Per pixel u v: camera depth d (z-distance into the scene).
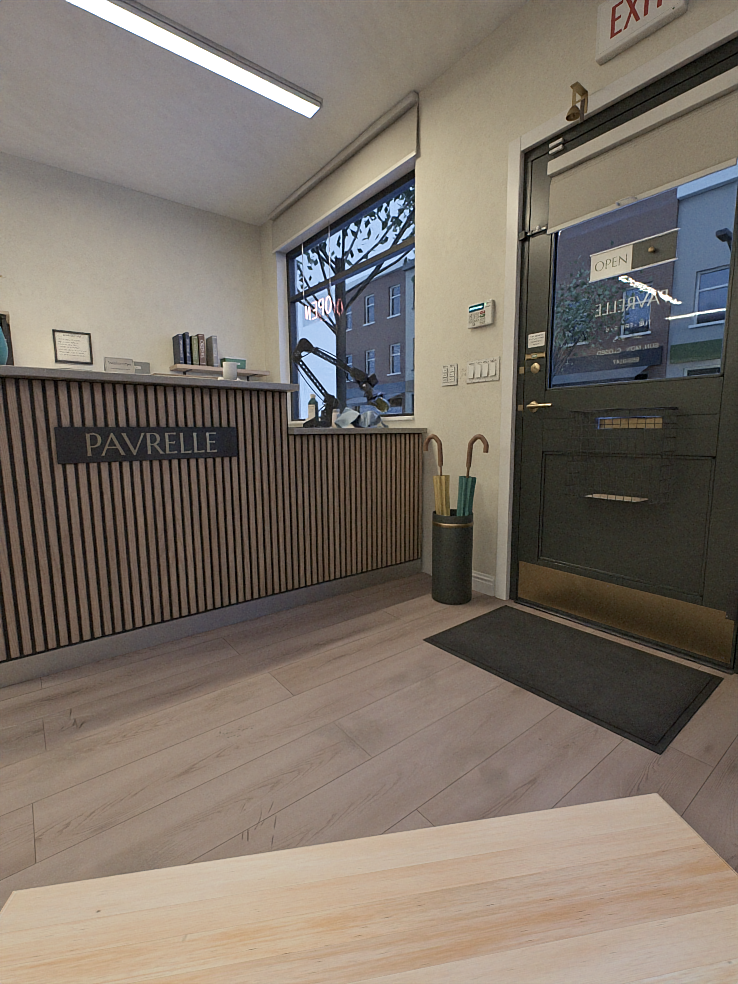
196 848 0.968
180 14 2.041
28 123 2.747
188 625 1.974
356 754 1.245
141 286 3.605
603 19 1.724
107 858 0.947
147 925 0.775
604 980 0.692
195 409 1.894
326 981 0.694
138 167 3.211
